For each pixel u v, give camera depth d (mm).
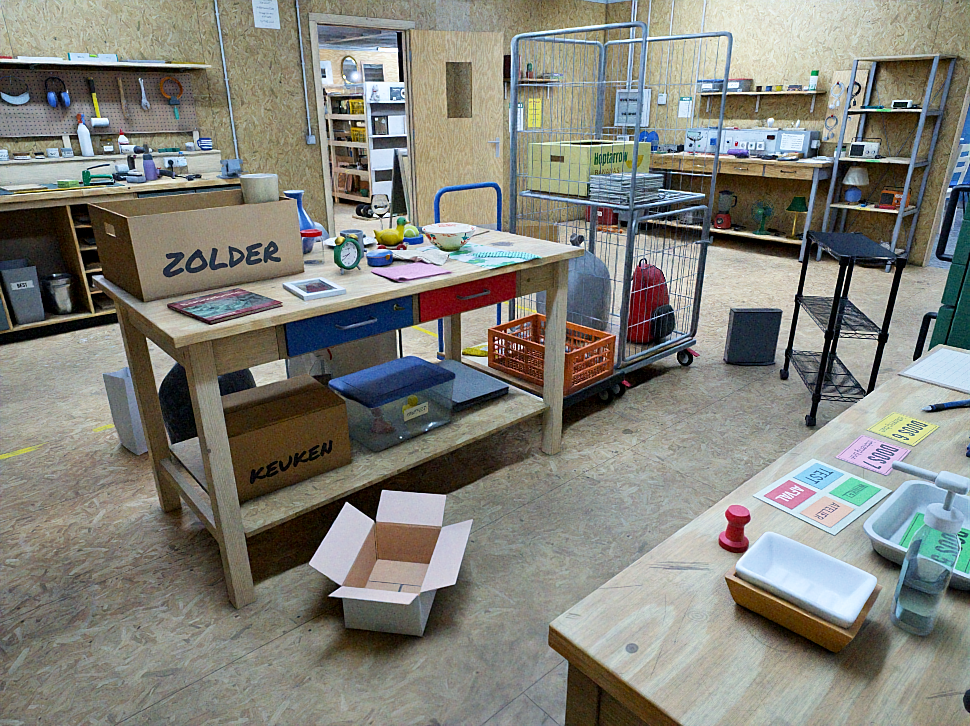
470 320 4489
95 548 2208
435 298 2124
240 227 1954
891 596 699
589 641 644
